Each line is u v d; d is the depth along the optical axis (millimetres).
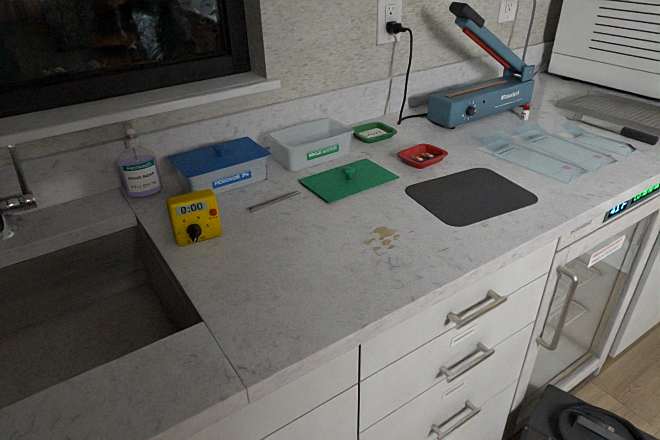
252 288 726
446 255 785
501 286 916
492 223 862
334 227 863
